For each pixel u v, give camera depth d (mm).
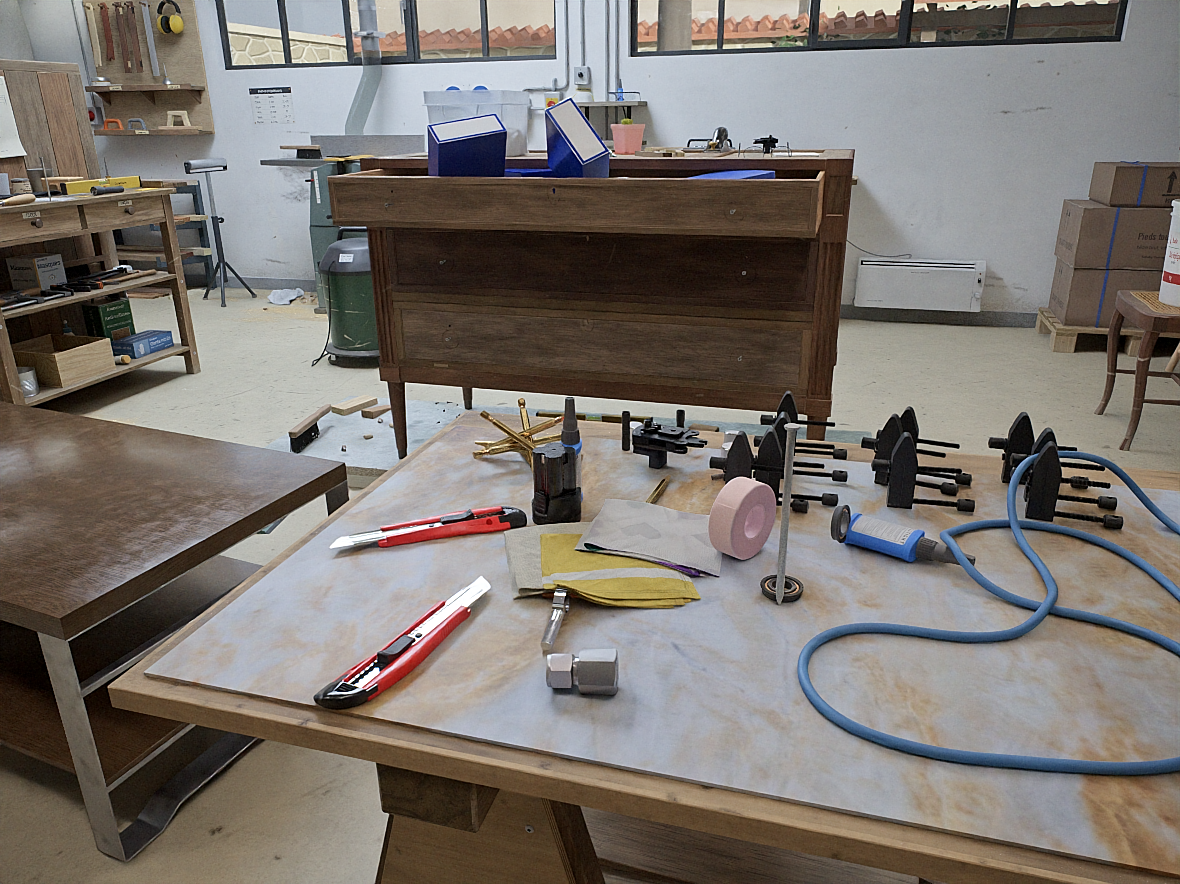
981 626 654
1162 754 522
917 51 4207
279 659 626
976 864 453
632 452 999
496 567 749
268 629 663
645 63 4586
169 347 3799
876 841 467
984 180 4314
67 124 3670
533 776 520
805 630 652
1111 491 880
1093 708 563
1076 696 575
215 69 5318
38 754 1322
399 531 800
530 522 831
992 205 4342
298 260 5613
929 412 3249
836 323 2146
